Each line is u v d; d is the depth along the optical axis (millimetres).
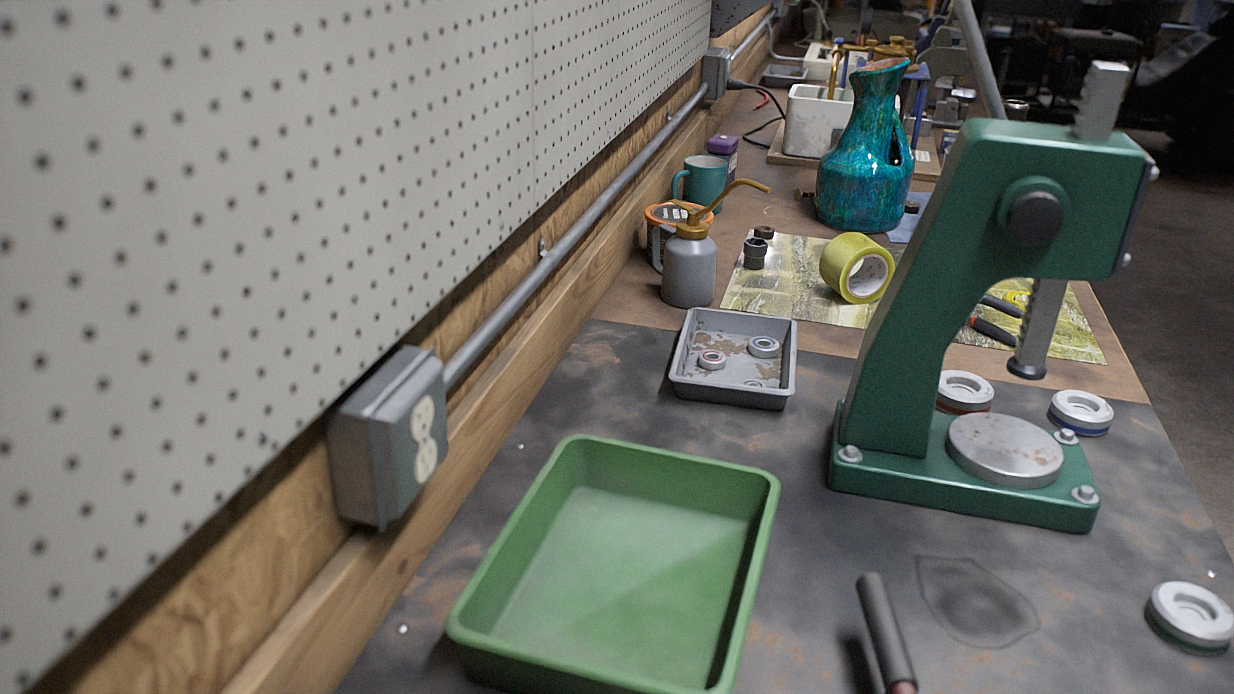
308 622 602
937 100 2531
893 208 1563
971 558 820
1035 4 6339
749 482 831
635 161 1396
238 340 472
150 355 410
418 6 609
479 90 730
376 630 711
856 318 1265
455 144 701
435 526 798
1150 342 3269
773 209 1674
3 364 335
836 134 1889
